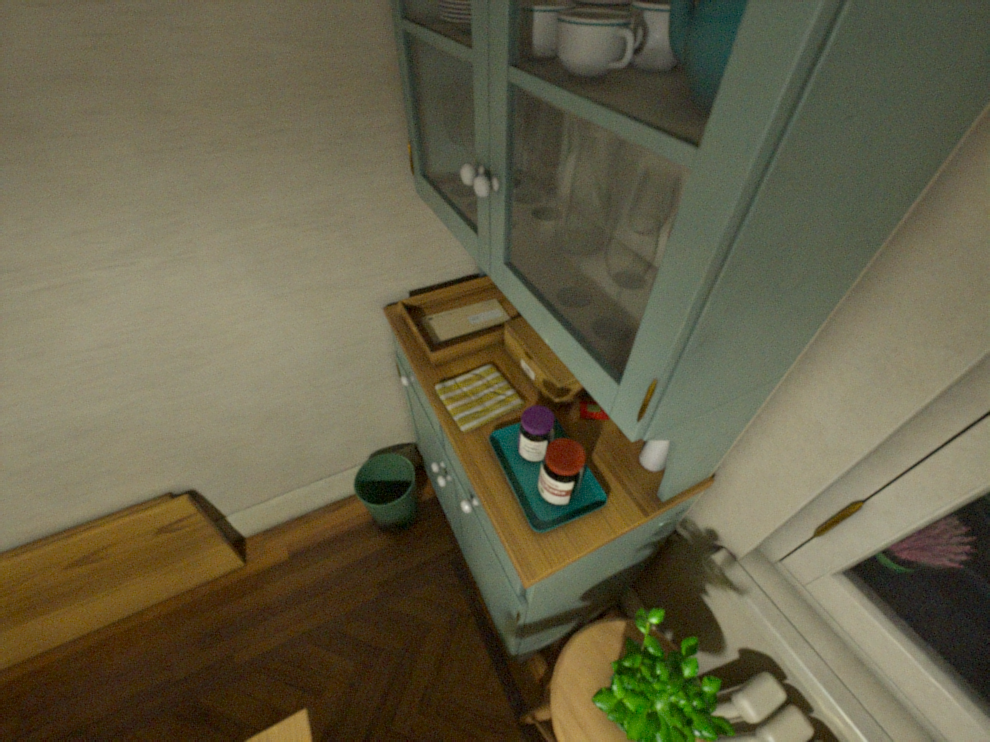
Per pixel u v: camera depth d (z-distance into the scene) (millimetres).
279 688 1306
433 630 1422
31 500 1125
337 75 821
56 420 1015
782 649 789
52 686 1298
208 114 772
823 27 230
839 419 596
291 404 1312
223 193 864
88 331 919
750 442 751
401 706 1281
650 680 603
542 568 712
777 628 797
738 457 788
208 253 925
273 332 1122
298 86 805
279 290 1053
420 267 1196
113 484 1209
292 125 841
